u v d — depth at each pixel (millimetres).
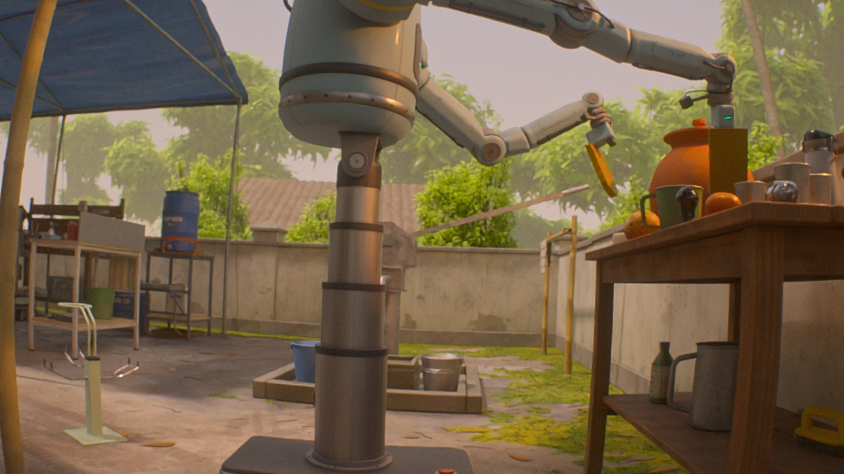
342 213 1262
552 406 3042
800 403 1403
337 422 1178
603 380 1658
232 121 19306
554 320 6276
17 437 1276
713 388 1151
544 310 5573
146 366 3517
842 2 12795
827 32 14265
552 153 15684
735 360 1139
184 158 19413
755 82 13371
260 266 6583
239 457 1177
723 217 763
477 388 3046
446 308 6382
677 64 1118
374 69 1185
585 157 16956
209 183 9372
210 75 5331
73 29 4981
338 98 1169
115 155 19611
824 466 780
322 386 1205
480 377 4083
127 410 2304
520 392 3486
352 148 1251
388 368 3022
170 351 4354
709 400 1153
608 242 4095
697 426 1167
